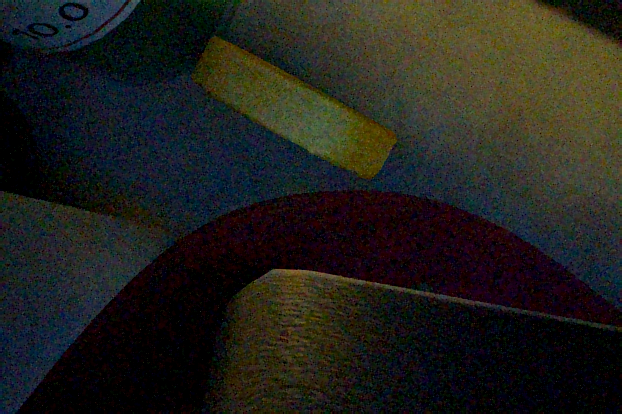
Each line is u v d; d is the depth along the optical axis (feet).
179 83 1.130
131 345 0.382
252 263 0.382
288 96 0.890
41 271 0.748
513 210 0.971
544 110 0.971
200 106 1.116
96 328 0.414
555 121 0.966
